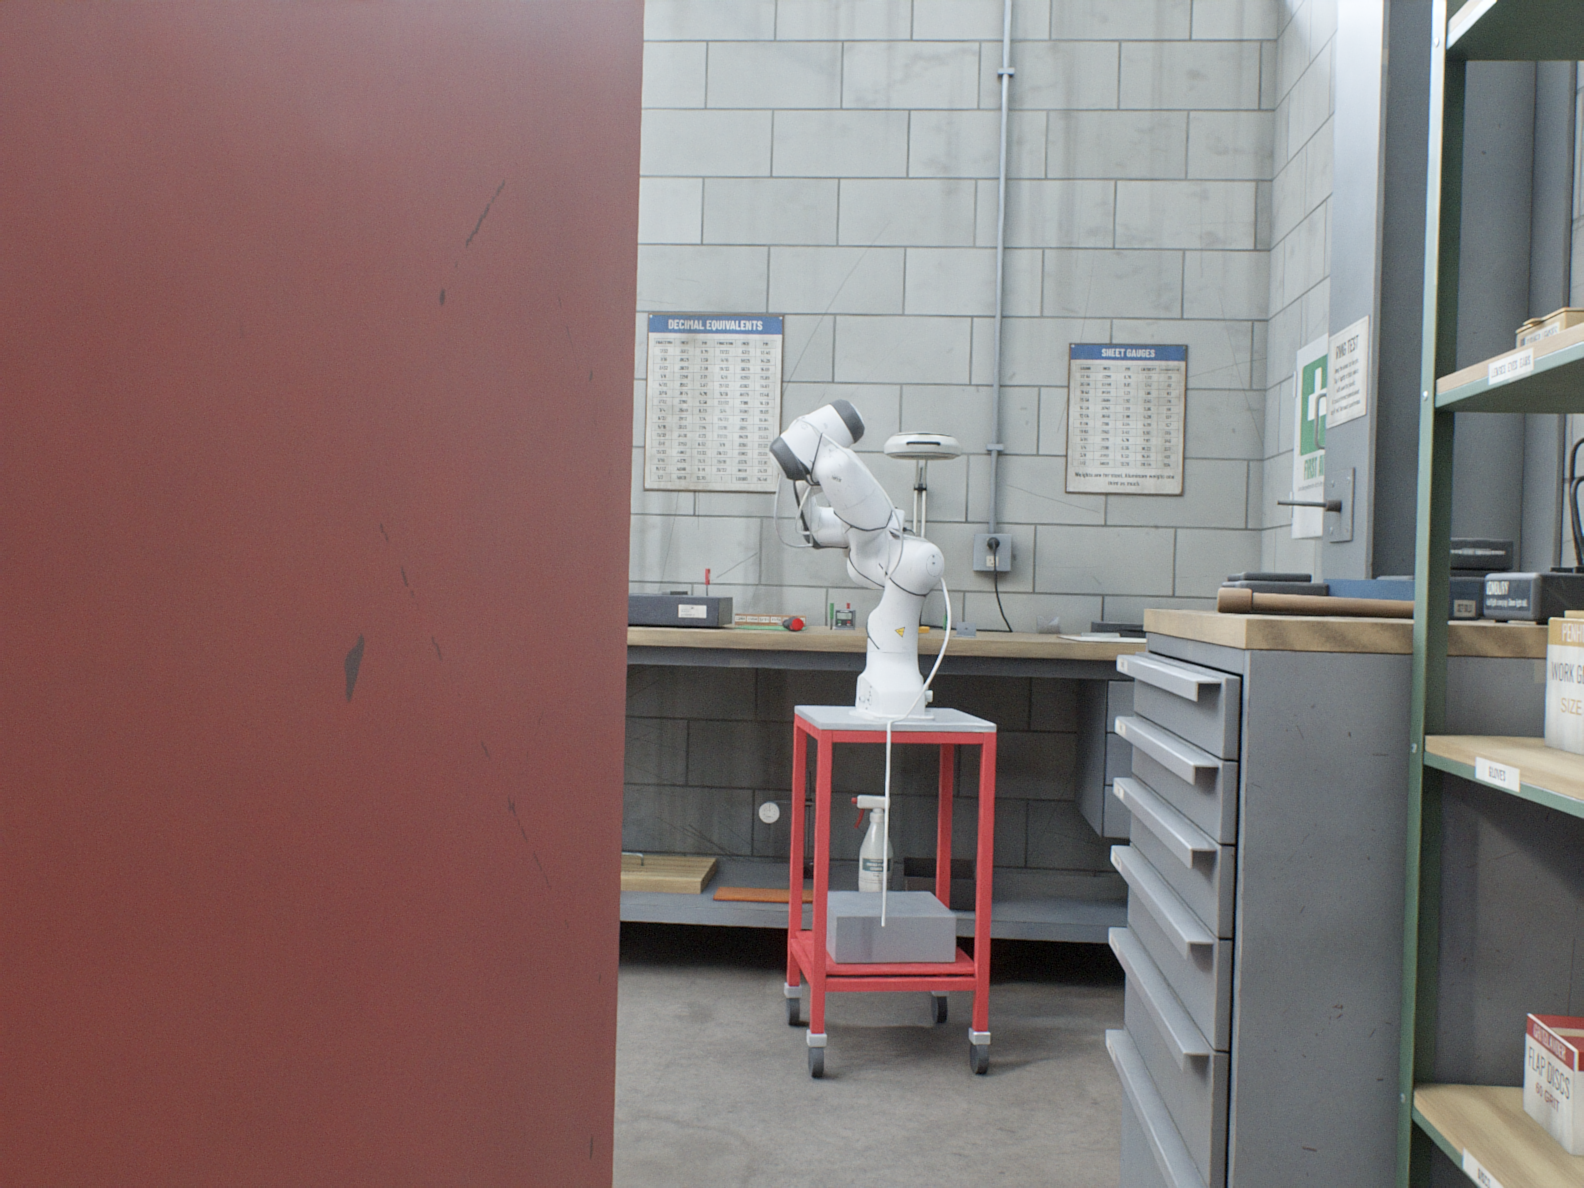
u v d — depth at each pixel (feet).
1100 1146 8.901
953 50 14.237
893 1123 9.186
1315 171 12.501
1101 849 14.176
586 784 0.959
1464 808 5.275
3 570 0.334
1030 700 14.220
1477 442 7.993
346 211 0.528
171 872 0.415
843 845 14.372
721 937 13.869
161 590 0.405
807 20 14.347
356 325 0.541
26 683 0.344
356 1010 0.560
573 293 0.883
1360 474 7.775
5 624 0.335
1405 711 5.289
